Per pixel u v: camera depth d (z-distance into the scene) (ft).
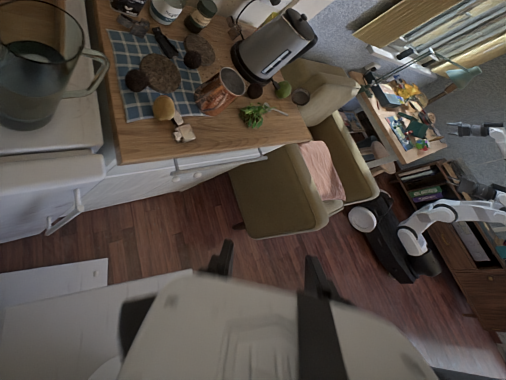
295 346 0.287
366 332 0.313
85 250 3.644
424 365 0.280
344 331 0.311
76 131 1.595
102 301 1.501
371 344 0.297
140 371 0.249
